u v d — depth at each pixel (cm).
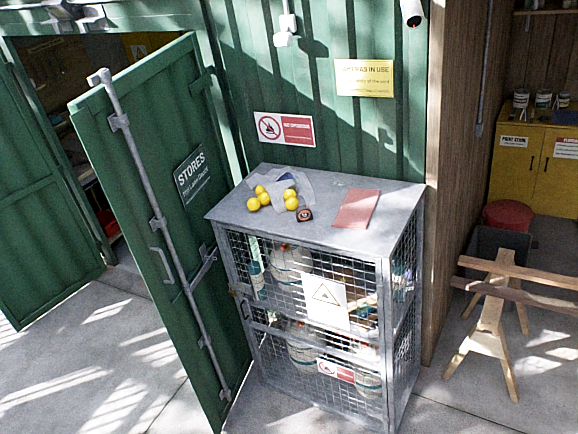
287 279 244.3
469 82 237.3
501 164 379.7
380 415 265.2
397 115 200.9
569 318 303.1
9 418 307.9
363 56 195.1
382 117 204.2
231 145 260.1
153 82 195.7
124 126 171.9
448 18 173.5
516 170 376.4
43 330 372.6
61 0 243.4
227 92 243.4
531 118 355.7
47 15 273.9
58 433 292.7
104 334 358.1
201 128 231.7
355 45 193.8
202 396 248.8
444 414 263.3
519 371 277.8
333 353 235.1
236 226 214.8
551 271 338.9
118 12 245.0
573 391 262.5
